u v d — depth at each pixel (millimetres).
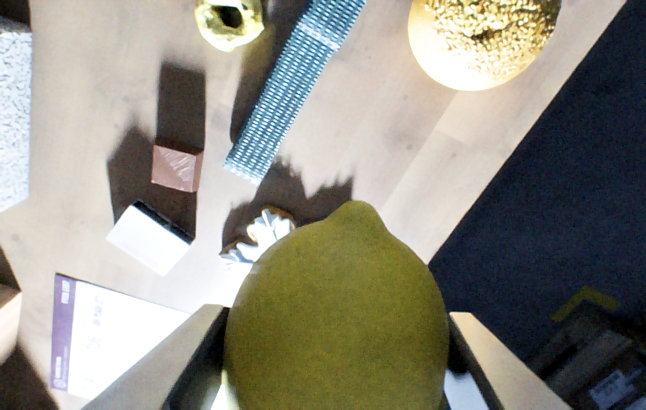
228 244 261
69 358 318
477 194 240
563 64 204
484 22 164
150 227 244
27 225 260
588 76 1046
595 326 1331
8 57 191
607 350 1321
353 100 216
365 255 72
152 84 215
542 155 1153
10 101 203
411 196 242
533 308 1425
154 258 255
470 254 1322
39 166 239
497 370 70
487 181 236
